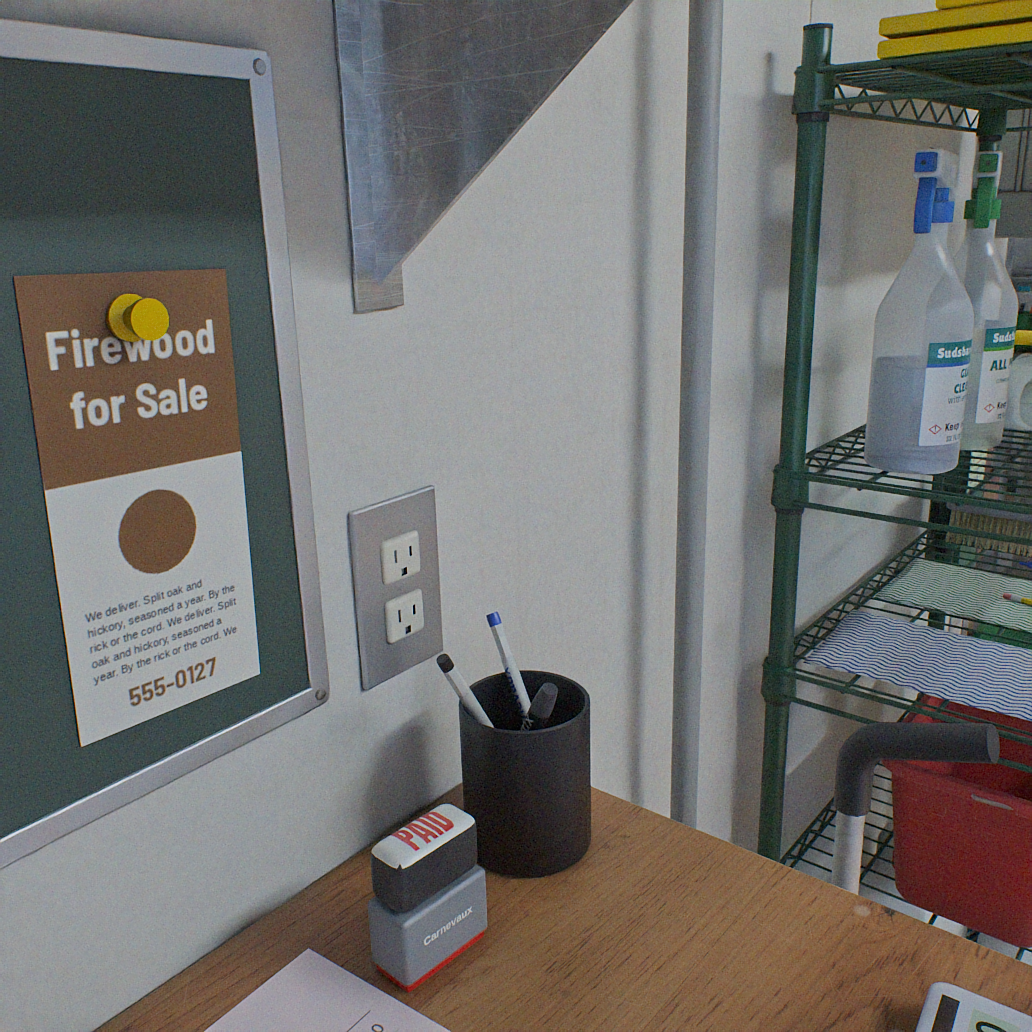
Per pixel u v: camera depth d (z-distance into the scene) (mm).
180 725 492
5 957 450
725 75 817
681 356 766
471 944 534
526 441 690
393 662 614
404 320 578
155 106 427
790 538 972
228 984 512
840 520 1213
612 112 703
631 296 763
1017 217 1369
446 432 624
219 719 510
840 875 791
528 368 678
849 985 500
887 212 1160
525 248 653
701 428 773
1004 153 1360
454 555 650
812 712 1253
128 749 471
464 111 484
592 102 683
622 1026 479
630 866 594
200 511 478
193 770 515
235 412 484
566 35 438
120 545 448
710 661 989
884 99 811
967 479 914
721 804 1073
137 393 442
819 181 872
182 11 440
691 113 707
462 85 481
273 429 505
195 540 479
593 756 838
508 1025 481
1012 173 1360
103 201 416
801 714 1222
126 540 450
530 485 703
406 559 603
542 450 707
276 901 578
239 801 543
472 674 687
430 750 665
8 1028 458
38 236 398
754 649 1071
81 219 410
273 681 534
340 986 507
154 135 429
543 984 506
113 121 414
